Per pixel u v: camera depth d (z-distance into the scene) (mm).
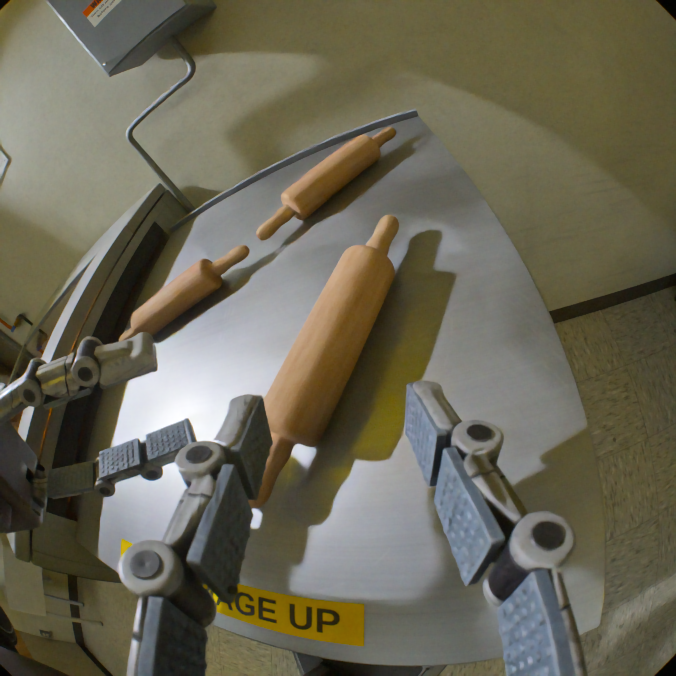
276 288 296
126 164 524
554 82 343
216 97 437
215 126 491
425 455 95
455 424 88
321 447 188
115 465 149
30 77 215
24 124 317
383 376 196
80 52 243
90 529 240
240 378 253
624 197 521
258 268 331
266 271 321
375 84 430
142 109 422
